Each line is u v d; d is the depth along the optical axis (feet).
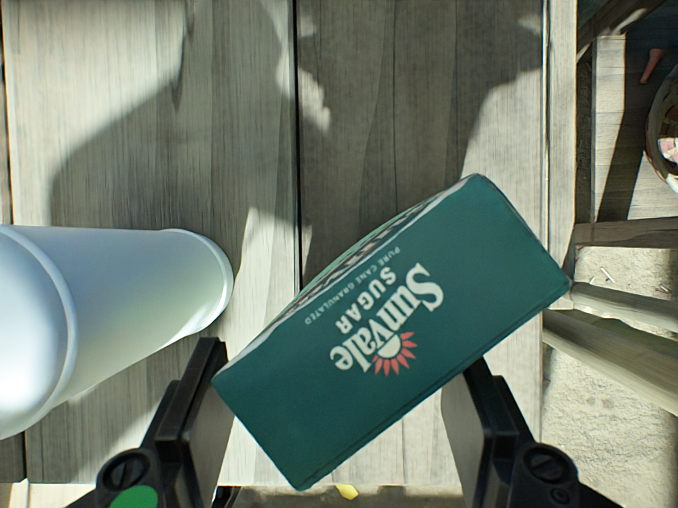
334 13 0.929
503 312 0.370
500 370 0.947
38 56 0.965
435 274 0.371
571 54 2.038
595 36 2.920
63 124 0.970
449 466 0.963
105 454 1.002
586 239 3.075
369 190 0.943
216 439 0.406
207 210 0.963
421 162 0.934
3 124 0.985
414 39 0.923
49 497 1.540
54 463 1.009
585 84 3.358
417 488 3.575
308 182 0.949
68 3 0.956
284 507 3.639
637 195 2.936
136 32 0.952
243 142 0.952
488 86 0.920
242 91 0.947
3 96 0.985
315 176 0.947
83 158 0.971
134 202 0.970
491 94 0.920
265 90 0.944
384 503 3.595
